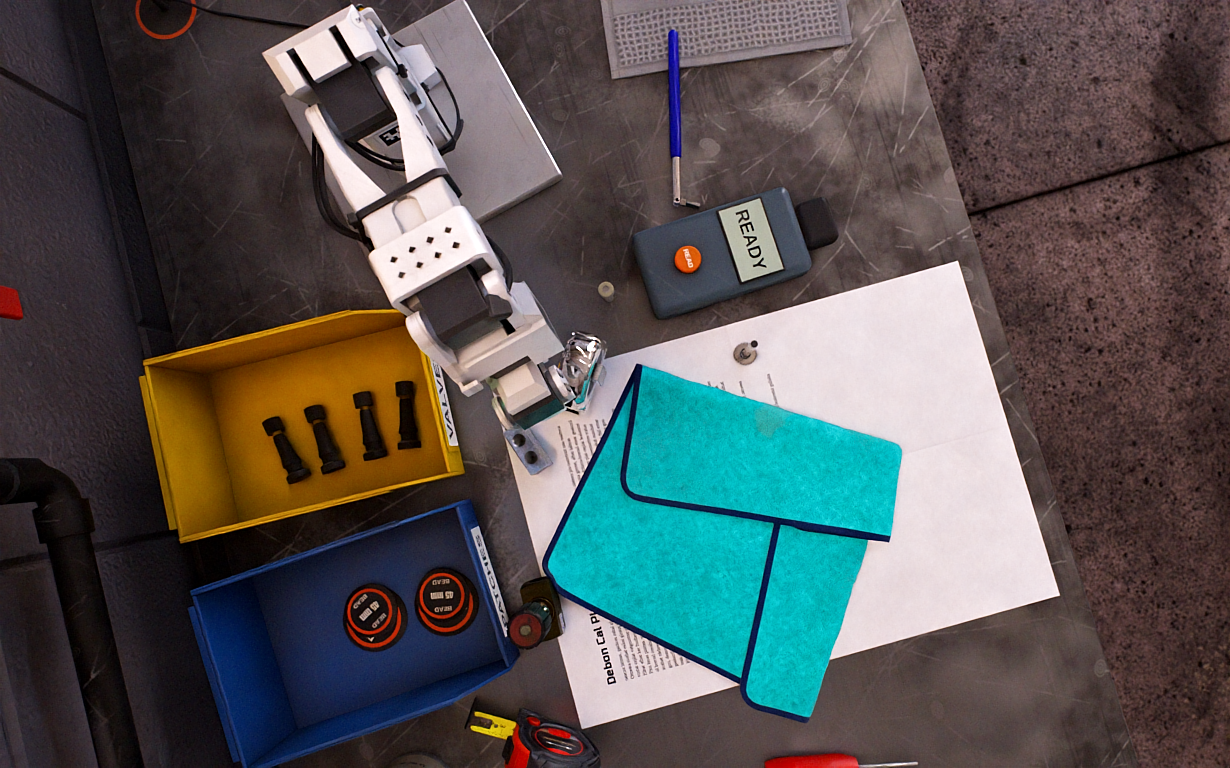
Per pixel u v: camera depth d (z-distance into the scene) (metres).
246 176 0.618
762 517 0.592
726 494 0.594
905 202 0.610
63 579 0.431
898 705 0.587
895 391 0.601
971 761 0.584
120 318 0.627
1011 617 0.590
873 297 0.606
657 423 0.598
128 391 0.611
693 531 0.594
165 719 0.553
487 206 0.601
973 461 0.597
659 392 0.595
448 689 0.549
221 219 0.616
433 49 0.609
